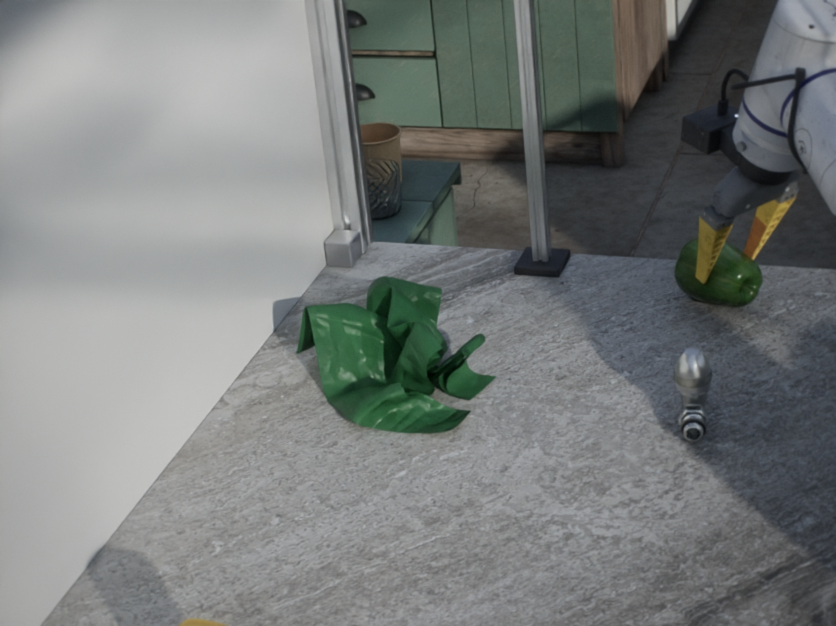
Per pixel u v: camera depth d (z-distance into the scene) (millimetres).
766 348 2145
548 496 1919
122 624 1794
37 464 1778
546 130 4690
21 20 1695
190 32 2025
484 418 2069
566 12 4479
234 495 1979
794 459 1934
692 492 1899
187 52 2021
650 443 1989
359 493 1959
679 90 5078
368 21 4653
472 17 4561
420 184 3305
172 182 2009
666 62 5127
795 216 4314
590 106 4577
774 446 1960
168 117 1989
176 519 1949
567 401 2084
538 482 1944
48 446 1795
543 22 4509
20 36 1696
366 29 4665
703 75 5160
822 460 1927
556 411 2067
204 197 2087
